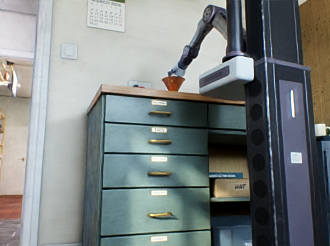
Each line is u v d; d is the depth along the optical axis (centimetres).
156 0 205.9
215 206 192.1
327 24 217.8
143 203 125.0
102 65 186.1
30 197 160.2
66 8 184.4
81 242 166.0
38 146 165.1
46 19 177.6
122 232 120.4
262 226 92.2
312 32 230.4
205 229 136.2
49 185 165.4
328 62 215.2
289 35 105.8
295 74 102.1
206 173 136.6
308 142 99.9
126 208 122.4
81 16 186.7
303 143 98.4
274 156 92.2
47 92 172.9
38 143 165.3
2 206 512.4
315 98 224.1
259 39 101.6
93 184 136.6
